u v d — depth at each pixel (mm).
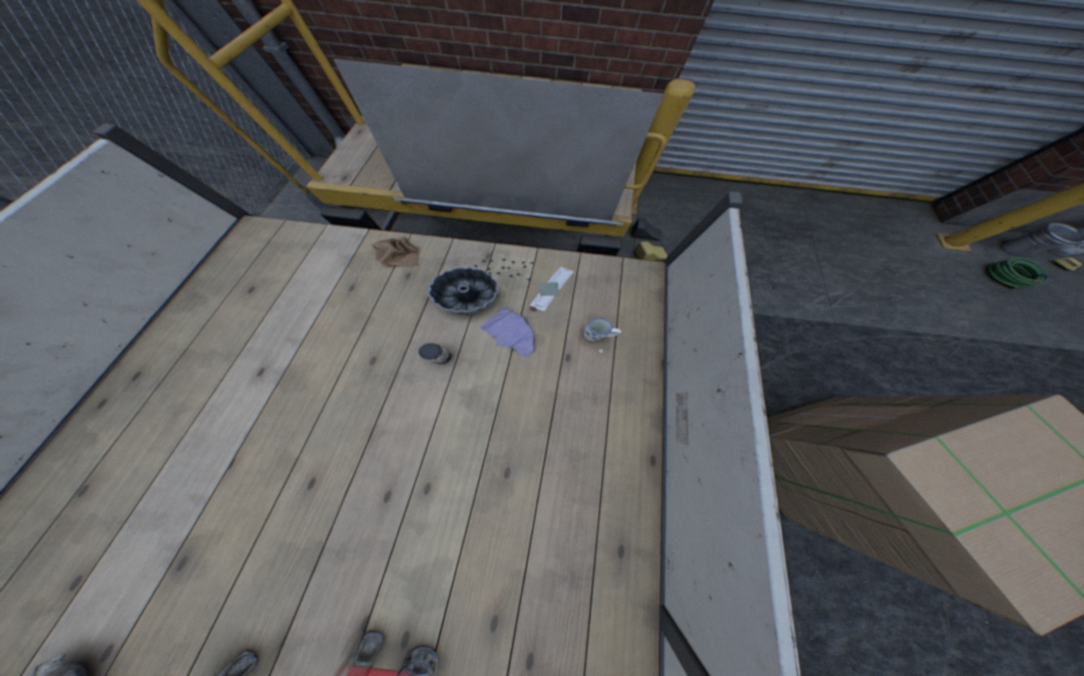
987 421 1040
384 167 1407
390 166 1154
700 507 691
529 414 946
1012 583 841
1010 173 2245
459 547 791
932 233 2546
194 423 895
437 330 1058
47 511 789
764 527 510
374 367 991
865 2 1518
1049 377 2005
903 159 2348
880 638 1391
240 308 1065
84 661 673
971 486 947
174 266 1062
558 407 959
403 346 1027
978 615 1442
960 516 909
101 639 689
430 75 834
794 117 2127
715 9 1608
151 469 840
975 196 2413
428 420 926
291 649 695
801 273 2302
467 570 770
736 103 2079
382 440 896
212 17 1684
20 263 757
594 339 997
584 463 891
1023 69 1716
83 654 678
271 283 1114
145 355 978
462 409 944
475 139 1005
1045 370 2027
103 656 678
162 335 1010
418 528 805
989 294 2288
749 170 2615
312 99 2043
